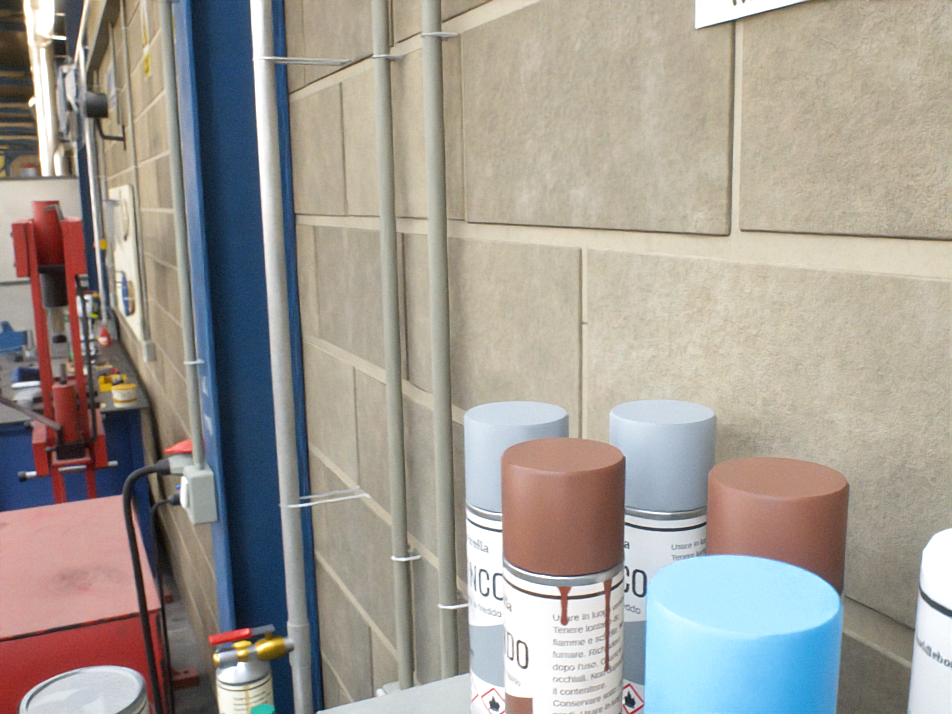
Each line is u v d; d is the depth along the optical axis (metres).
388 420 1.093
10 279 8.328
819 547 0.398
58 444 2.946
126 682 1.336
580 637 0.451
